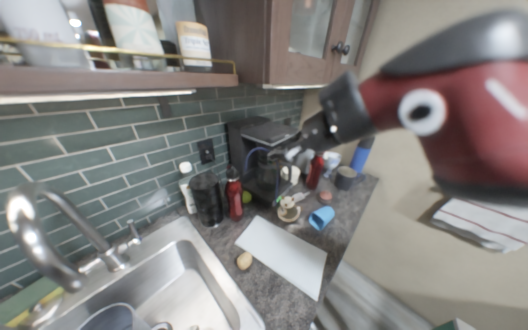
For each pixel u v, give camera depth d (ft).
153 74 0.967
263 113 2.776
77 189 1.379
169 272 1.841
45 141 1.155
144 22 0.972
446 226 2.536
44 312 1.201
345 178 2.529
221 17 1.321
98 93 0.868
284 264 1.576
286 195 2.523
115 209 1.652
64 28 0.804
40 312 1.198
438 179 0.595
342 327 3.306
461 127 0.486
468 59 0.441
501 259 2.309
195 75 1.144
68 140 1.235
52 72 0.705
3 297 1.296
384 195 3.115
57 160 1.232
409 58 0.536
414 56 0.525
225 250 1.703
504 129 0.434
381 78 0.610
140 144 1.597
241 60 1.340
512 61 0.414
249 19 1.140
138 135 1.557
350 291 3.871
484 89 0.440
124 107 1.403
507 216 1.976
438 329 1.477
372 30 2.382
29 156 1.128
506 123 0.431
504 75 0.421
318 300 1.345
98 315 1.282
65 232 1.428
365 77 2.647
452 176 0.544
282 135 1.862
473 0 1.737
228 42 1.369
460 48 0.448
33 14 0.717
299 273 1.508
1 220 1.144
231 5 1.206
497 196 0.471
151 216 1.972
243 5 1.132
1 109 0.985
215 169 2.450
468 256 2.557
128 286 1.532
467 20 0.460
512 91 0.420
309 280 1.458
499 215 2.027
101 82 0.824
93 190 1.462
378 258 3.714
